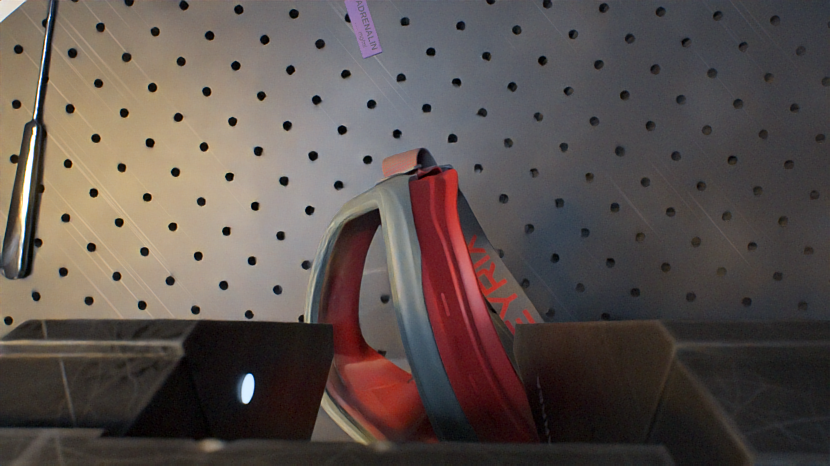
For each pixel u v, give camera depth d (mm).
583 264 272
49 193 277
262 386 82
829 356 52
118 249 278
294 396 102
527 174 271
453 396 118
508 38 268
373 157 272
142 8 272
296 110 272
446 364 120
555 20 267
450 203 145
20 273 274
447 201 146
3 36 274
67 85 274
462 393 121
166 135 274
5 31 274
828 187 268
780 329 54
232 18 271
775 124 267
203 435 61
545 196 271
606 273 272
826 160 267
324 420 279
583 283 273
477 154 271
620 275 272
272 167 274
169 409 53
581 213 271
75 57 274
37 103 272
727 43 266
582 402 83
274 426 88
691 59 267
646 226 271
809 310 271
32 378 52
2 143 277
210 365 62
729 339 53
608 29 267
